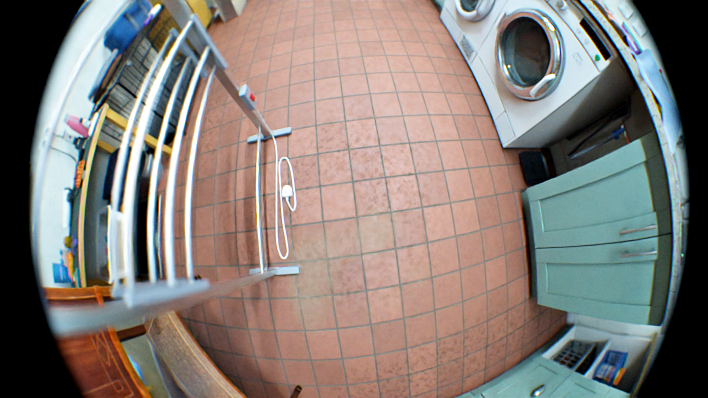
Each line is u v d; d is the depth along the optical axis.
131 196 0.159
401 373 0.711
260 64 1.015
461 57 1.053
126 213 0.148
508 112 0.799
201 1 0.878
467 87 0.997
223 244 0.810
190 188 0.347
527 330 0.728
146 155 0.704
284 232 0.823
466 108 0.965
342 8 1.139
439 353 0.729
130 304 0.120
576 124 0.575
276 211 0.839
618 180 0.240
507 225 0.844
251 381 0.677
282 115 0.936
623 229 0.215
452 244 0.826
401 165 0.890
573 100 0.402
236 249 0.808
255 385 0.673
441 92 0.979
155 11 0.388
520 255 0.814
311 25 1.090
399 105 0.952
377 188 0.869
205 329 0.719
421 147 0.909
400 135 0.919
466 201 0.864
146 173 0.700
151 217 0.245
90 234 0.360
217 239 0.814
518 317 0.748
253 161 0.888
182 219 0.826
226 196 0.854
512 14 0.477
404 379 0.704
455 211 0.854
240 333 0.731
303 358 0.721
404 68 1.006
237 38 1.092
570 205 0.496
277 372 0.699
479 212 0.855
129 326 0.637
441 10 1.155
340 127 0.923
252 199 0.853
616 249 0.242
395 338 0.748
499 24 0.600
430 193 0.868
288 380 0.692
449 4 0.943
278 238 0.823
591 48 0.197
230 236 0.818
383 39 1.058
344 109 0.943
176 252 0.790
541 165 0.913
